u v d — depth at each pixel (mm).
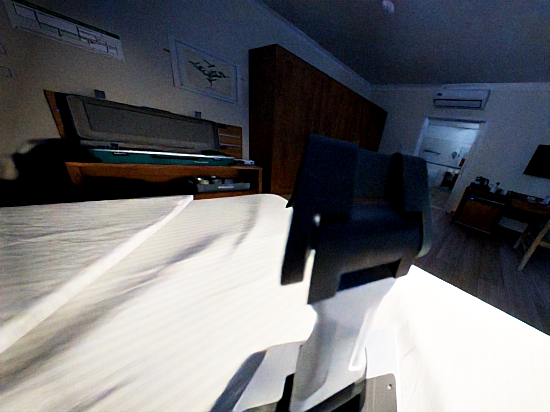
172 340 239
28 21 889
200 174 1645
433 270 1152
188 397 194
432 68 2012
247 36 1546
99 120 1126
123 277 311
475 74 1956
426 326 334
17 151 988
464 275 1165
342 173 93
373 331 297
